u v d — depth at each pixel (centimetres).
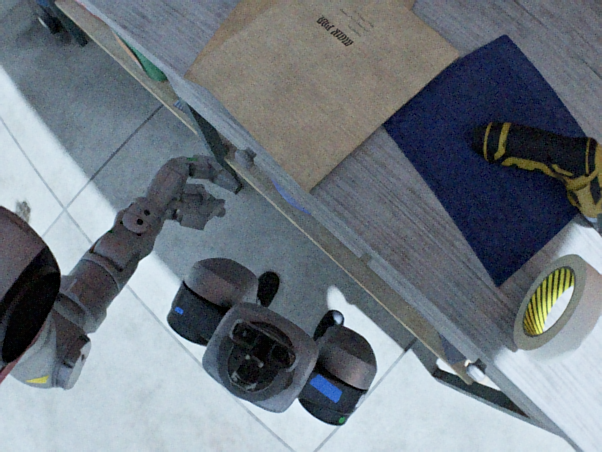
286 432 116.8
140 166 133.9
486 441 115.3
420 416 117.6
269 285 123.1
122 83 140.9
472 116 45.0
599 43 48.7
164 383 119.6
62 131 137.2
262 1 48.4
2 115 139.5
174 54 47.2
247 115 44.6
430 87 45.7
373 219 42.9
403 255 42.1
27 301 16.5
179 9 48.7
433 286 41.5
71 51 144.9
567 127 45.0
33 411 116.3
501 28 48.4
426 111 45.1
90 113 138.5
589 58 48.0
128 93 139.9
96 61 143.3
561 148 35.2
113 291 40.4
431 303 41.2
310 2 47.9
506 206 42.8
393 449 115.5
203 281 55.8
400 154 44.4
